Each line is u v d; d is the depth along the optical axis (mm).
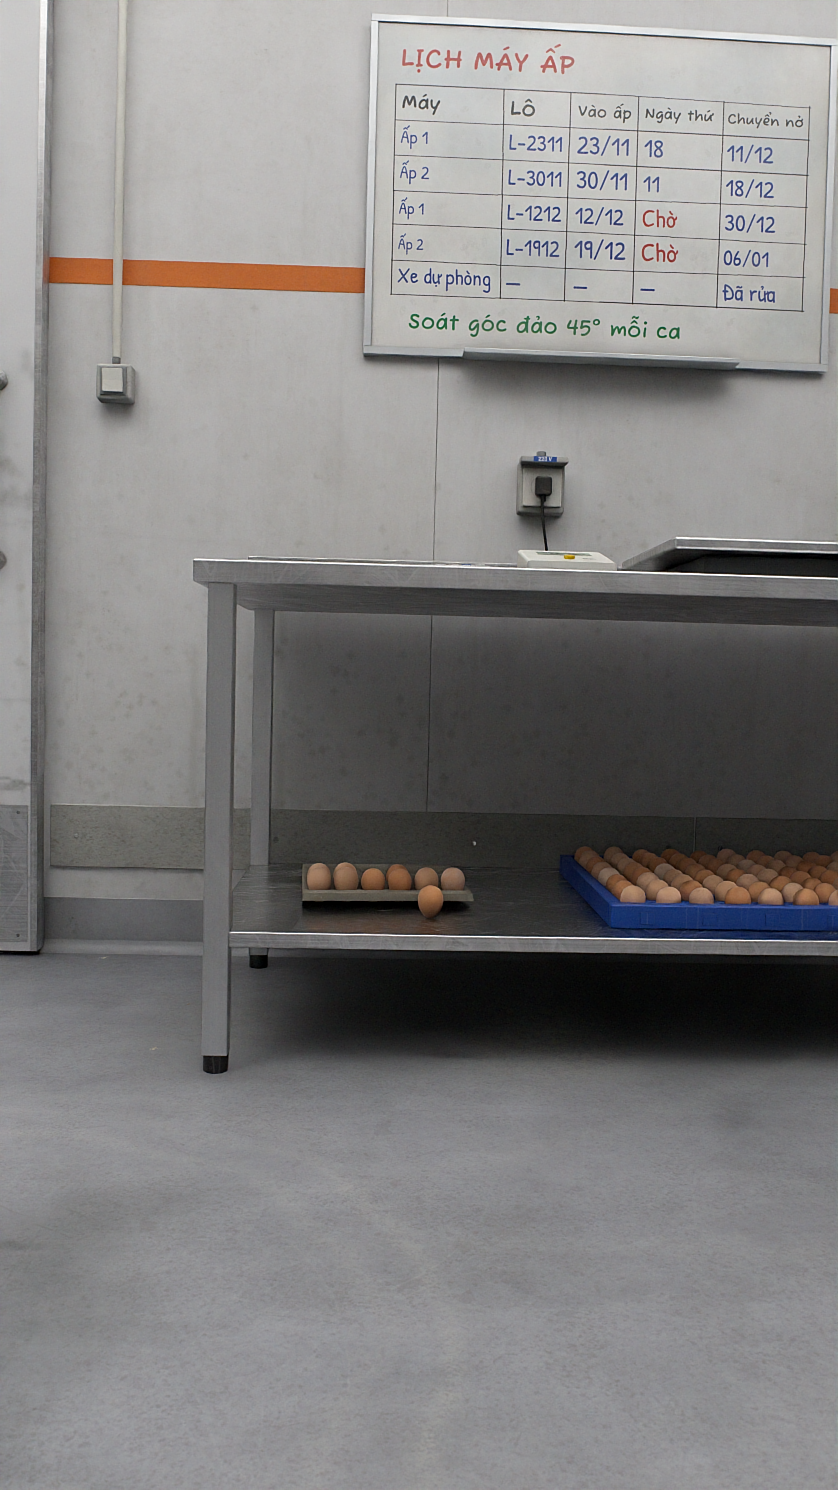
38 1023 1912
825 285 2383
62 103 2320
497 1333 1033
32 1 2246
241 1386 945
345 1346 1007
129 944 2424
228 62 2328
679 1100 1633
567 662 2429
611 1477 845
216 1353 991
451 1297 1093
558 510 2361
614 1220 1260
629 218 2363
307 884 1972
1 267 2275
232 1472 840
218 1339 1012
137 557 2381
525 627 2421
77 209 2334
